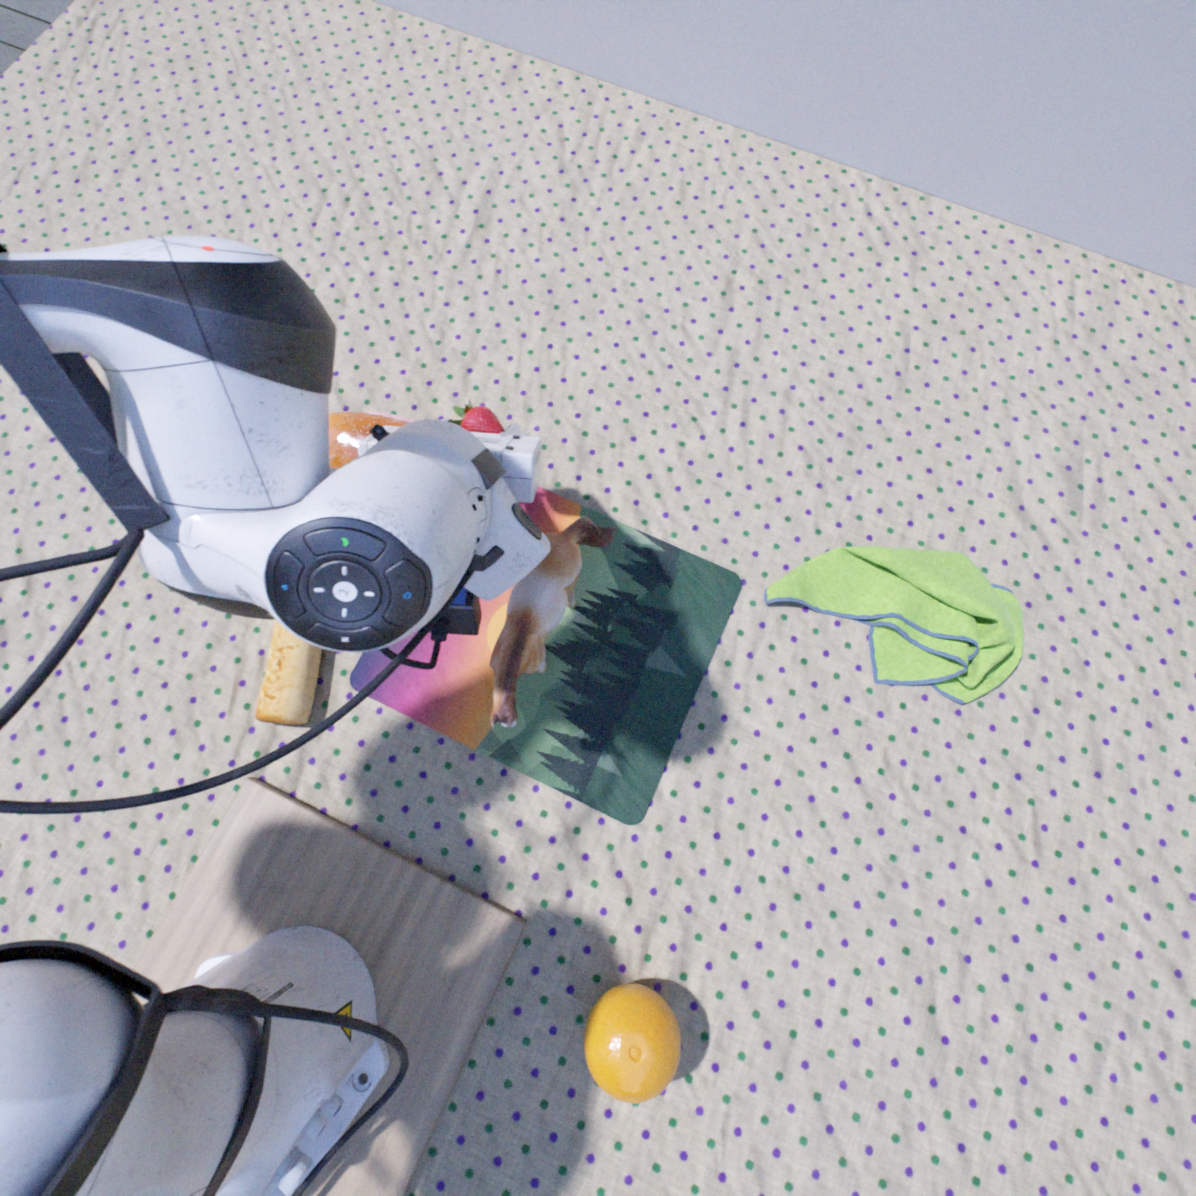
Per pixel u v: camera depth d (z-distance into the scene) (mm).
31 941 272
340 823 599
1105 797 610
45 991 247
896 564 647
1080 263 780
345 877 578
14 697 253
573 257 782
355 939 564
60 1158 226
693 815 605
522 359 742
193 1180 324
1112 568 673
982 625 632
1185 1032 557
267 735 625
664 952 574
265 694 606
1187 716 631
